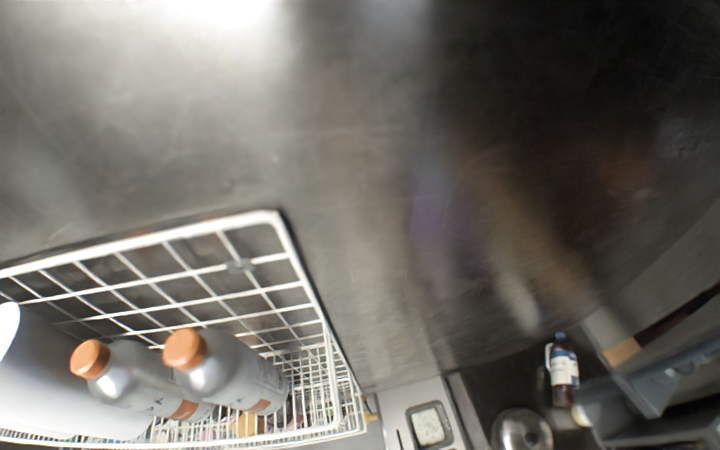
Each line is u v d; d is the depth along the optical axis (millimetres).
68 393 172
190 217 179
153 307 248
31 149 106
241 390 210
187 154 145
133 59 99
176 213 173
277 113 143
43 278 176
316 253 243
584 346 971
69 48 83
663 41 146
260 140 152
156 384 205
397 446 779
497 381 917
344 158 177
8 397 120
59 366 170
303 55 124
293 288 278
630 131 217
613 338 891
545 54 147
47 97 93
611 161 246
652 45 148
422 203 227
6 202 119
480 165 209
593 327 997
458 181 217
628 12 128
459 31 129
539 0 120
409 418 908
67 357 183
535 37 137
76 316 228
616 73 164
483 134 187
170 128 131
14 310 152
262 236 211
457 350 694
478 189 230
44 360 157
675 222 476
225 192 172
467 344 671
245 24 106
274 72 126
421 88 152
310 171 178
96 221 156
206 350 184
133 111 117
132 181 145
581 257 430
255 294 270
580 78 164
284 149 161
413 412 904
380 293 329
